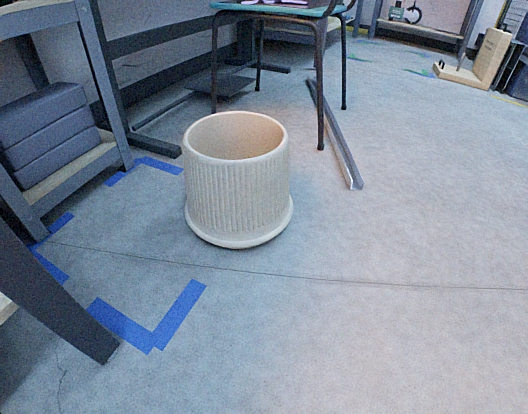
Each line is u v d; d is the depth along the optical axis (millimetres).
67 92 624
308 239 683
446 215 765
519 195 858
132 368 439
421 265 632
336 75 1668
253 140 693
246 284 584
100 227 678
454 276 608
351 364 465
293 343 493
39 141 589
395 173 907
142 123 989
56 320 309
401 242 684
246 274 602
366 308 549
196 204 580
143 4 1076
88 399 392
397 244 679
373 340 498
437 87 1686
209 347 480
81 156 710
